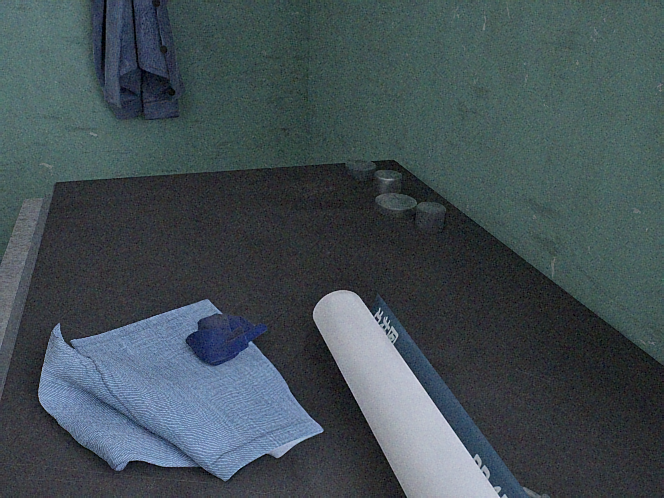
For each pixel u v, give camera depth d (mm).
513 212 813
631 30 589
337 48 1421
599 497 430
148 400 446
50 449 443
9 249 766
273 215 866
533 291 702
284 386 515
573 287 714
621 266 637
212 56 1562
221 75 1594
